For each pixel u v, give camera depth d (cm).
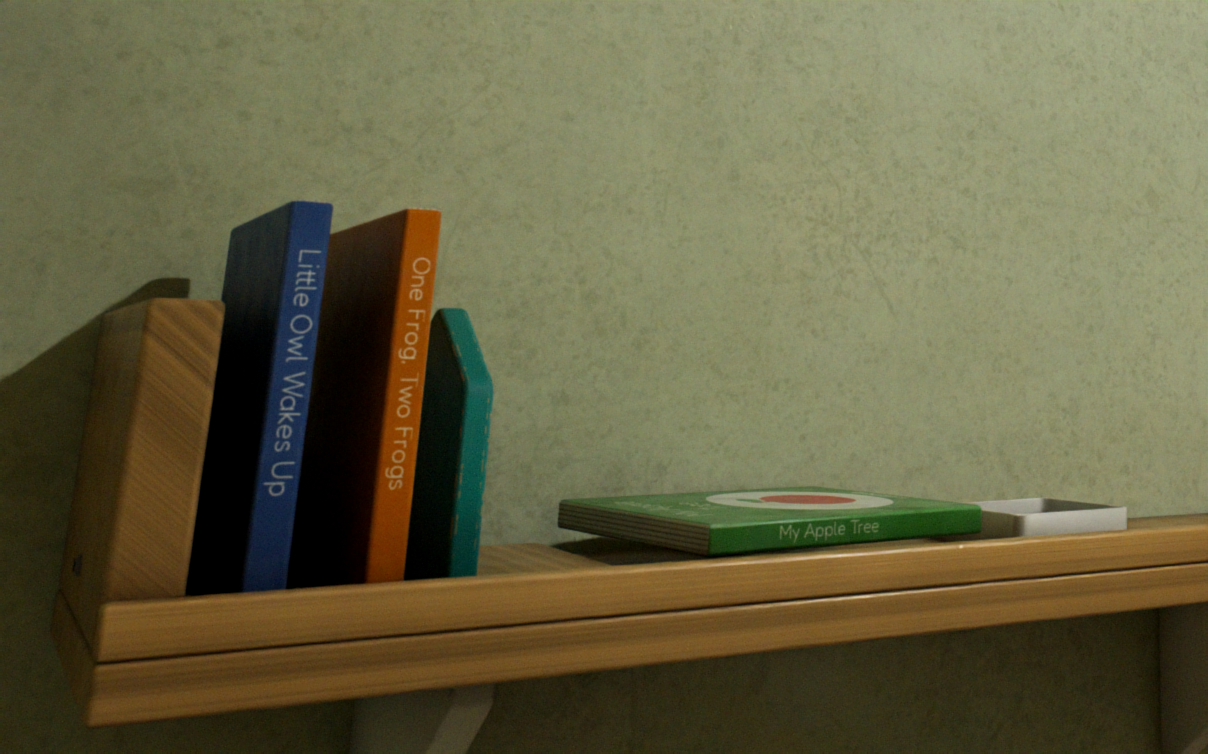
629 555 75.7
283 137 72.3
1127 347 101.1
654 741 76.7
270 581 52.5
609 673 76.1
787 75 89.7
